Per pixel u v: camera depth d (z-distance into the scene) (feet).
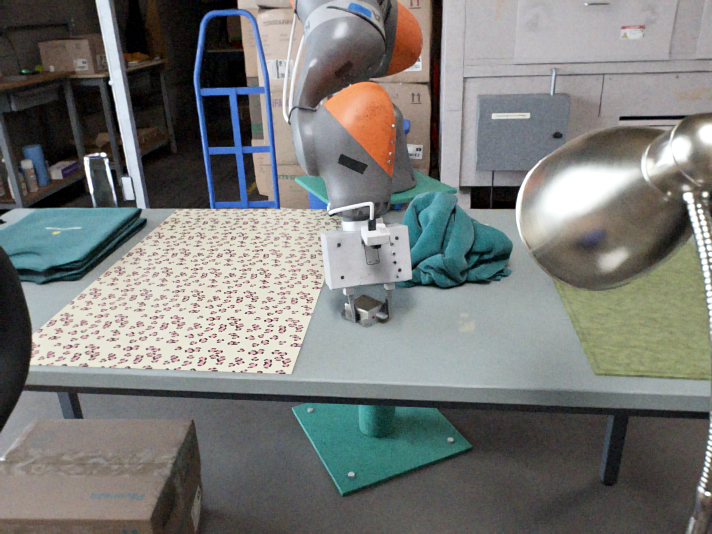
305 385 2.829
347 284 3.130
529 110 8.045
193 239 4.545
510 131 8.184
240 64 26.323
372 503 5.534
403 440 6.242
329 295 3.608
